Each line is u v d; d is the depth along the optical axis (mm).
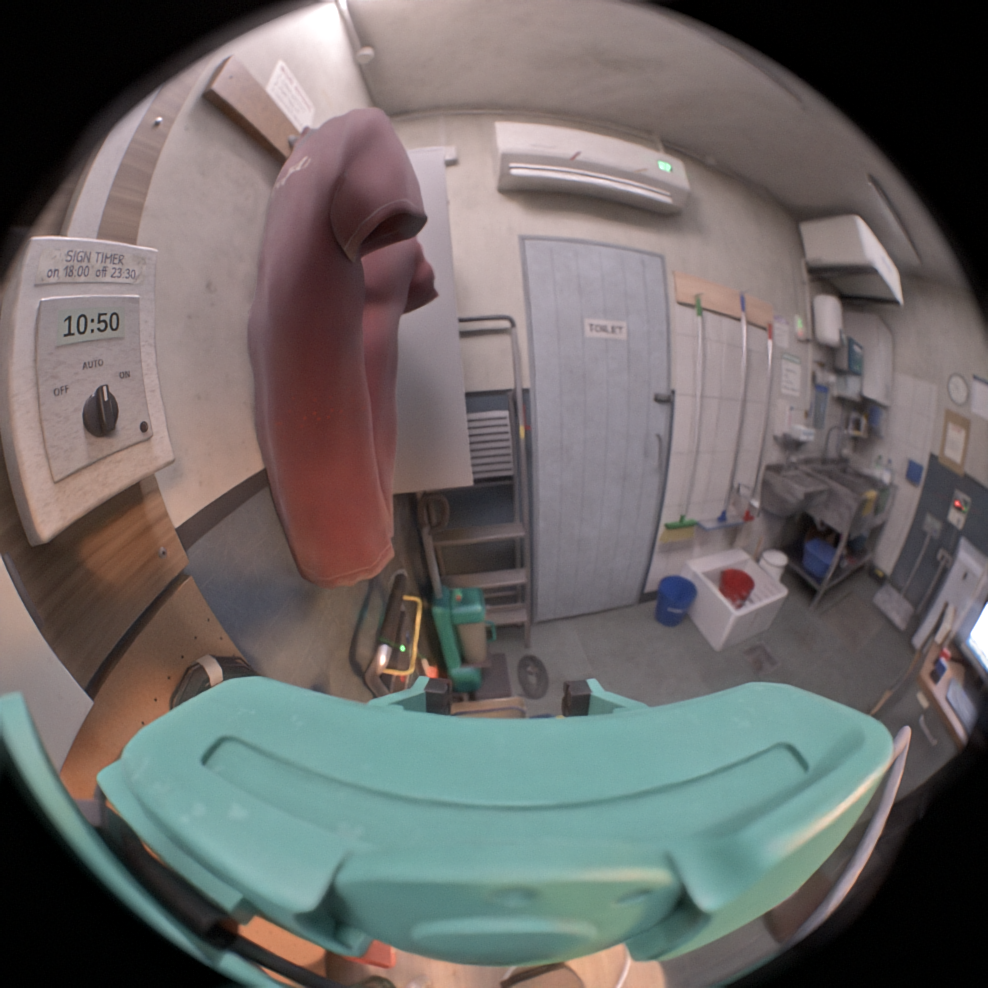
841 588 1321
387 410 462
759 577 1447
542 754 59
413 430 686
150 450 110
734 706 61
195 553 209
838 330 797
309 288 208
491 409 1221
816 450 1407
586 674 1383
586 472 1369
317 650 415
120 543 112
